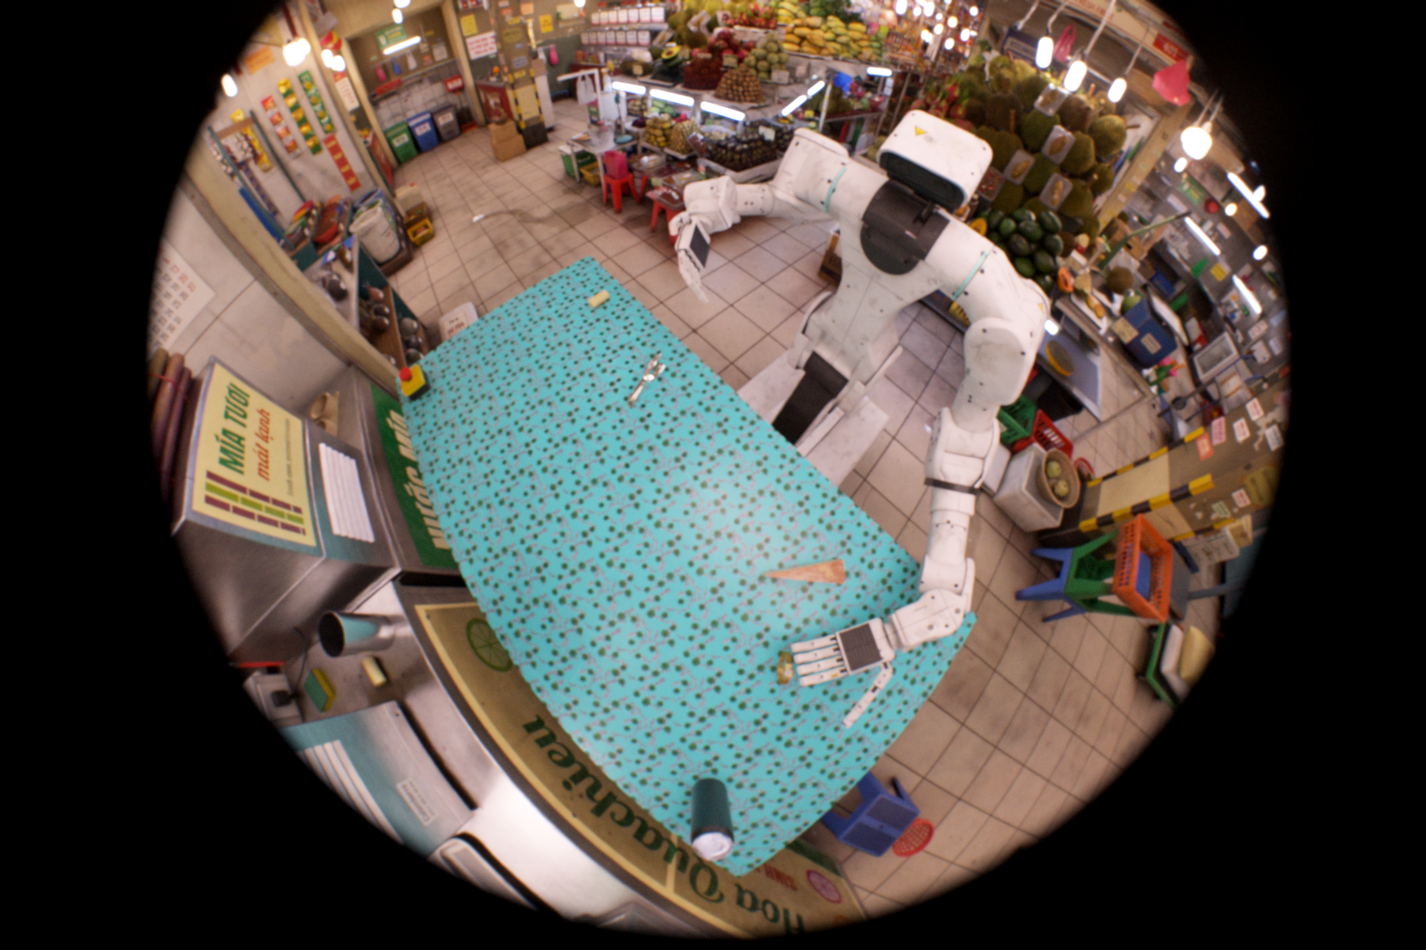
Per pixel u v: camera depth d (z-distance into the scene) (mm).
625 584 556
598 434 722
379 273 1337
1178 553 975
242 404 257
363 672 293
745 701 443
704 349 1822
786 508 657
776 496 671
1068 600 855
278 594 226
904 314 2083
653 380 800
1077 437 1354
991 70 1555
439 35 2870
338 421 629
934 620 386
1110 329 1079
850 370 735
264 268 393
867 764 354
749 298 2054
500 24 2087
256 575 185
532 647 463
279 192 1319
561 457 685
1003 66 1398
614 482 666
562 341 856
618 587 551
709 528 628
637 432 732
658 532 617
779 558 600
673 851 292
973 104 1418
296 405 615
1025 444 1444
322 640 234
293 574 252
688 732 403
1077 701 699
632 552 591
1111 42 1123
